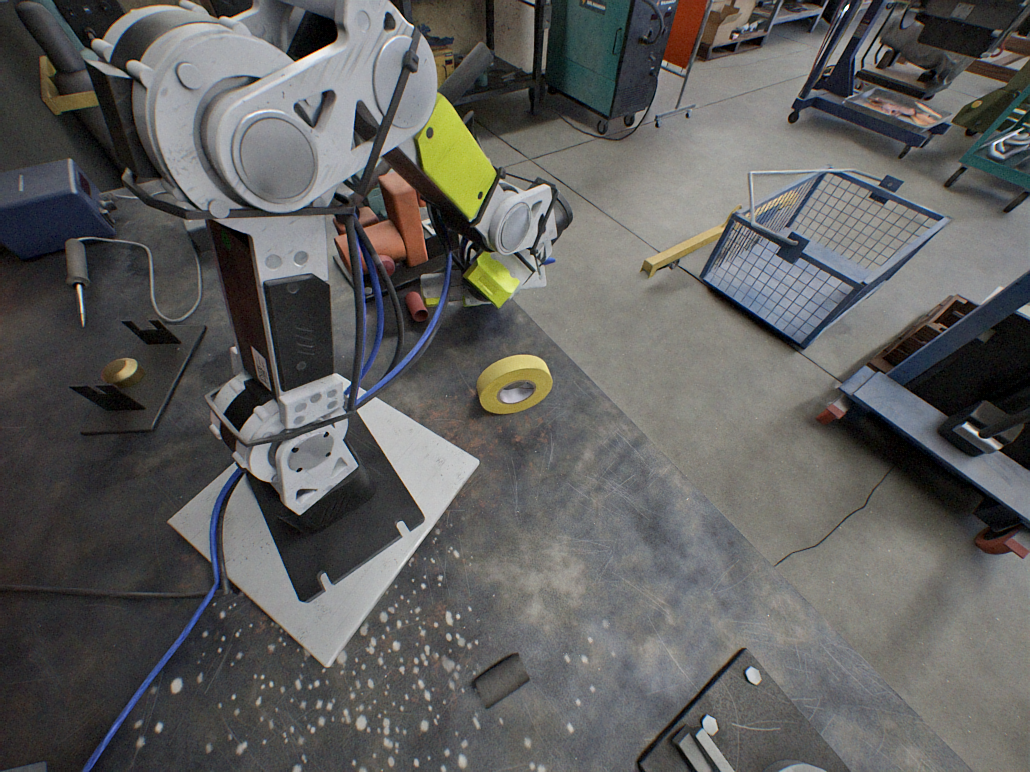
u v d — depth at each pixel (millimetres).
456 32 3116
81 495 408
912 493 1392
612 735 312
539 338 552
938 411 1339
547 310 1867
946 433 1265
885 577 1230
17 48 1354
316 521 359
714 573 382
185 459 434
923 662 1105
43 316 549
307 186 183
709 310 1899
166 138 146
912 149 2967
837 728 318
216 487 408
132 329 492
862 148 2953
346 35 163
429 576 374
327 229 683
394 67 183
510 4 3193
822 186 2611
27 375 492
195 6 159
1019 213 2487
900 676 1085
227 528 385
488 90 2822
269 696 320
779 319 1782
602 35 2527
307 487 314
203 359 514
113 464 429
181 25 145
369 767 297
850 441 1506
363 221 573
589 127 3027
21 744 299
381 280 594
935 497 1386
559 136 2924
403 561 372
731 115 3233
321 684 325
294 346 238
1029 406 1176
